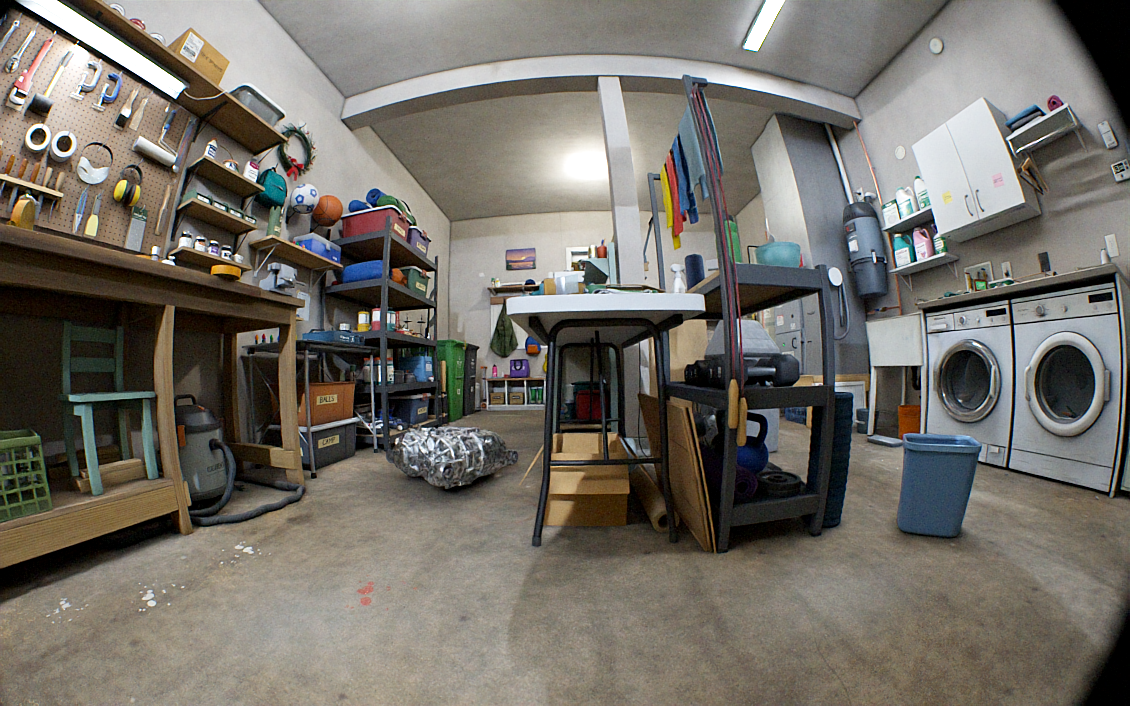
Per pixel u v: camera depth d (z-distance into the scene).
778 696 0.322
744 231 4.602
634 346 2.042
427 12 1.516
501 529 1.107
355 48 1.705
